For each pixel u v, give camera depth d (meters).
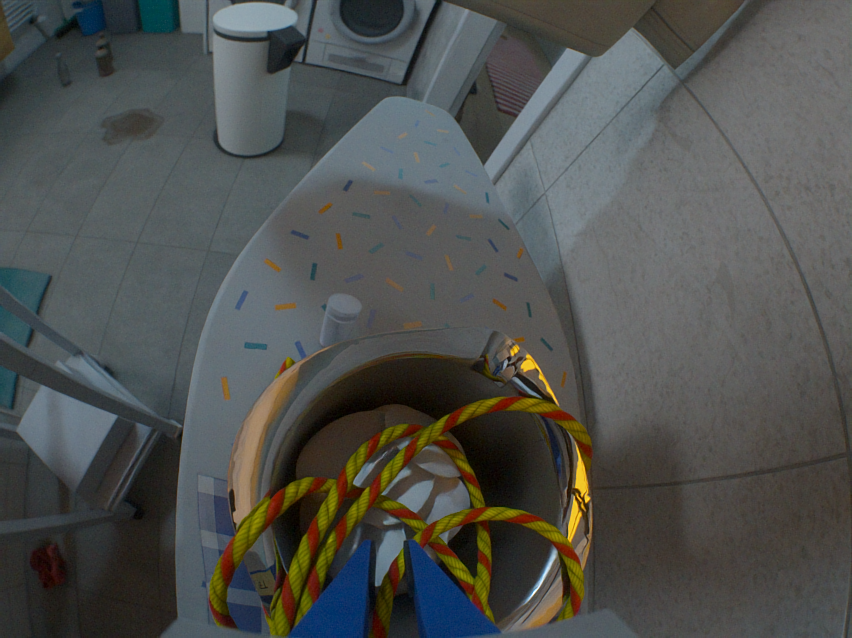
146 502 0.765
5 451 0.521
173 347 0.957
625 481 0.290
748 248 0.201
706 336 0.235
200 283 1.059
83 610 0.534
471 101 2.064
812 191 0.145
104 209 0.987
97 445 0.541
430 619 0.075
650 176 0.298
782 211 0.171
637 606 0.232
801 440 0.147
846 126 0.108
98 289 0.901
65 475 0.483
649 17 0.196
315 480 0.138
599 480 0.321
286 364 0.234
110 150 1.063
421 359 0.168
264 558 0.107
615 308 0.338
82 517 0.456
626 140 0.329
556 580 0.142
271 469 0.123
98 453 0.545
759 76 0.167
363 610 0.078
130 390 0.856
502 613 0.135
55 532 0.356
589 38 0.221
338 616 0.074
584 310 0.384
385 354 0.156
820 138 0.130
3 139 0.813
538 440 0.178
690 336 0.250
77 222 0.924
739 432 0.195
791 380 0.162
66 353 0.791
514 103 2.269
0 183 0.779
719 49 0.197
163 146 1.169
